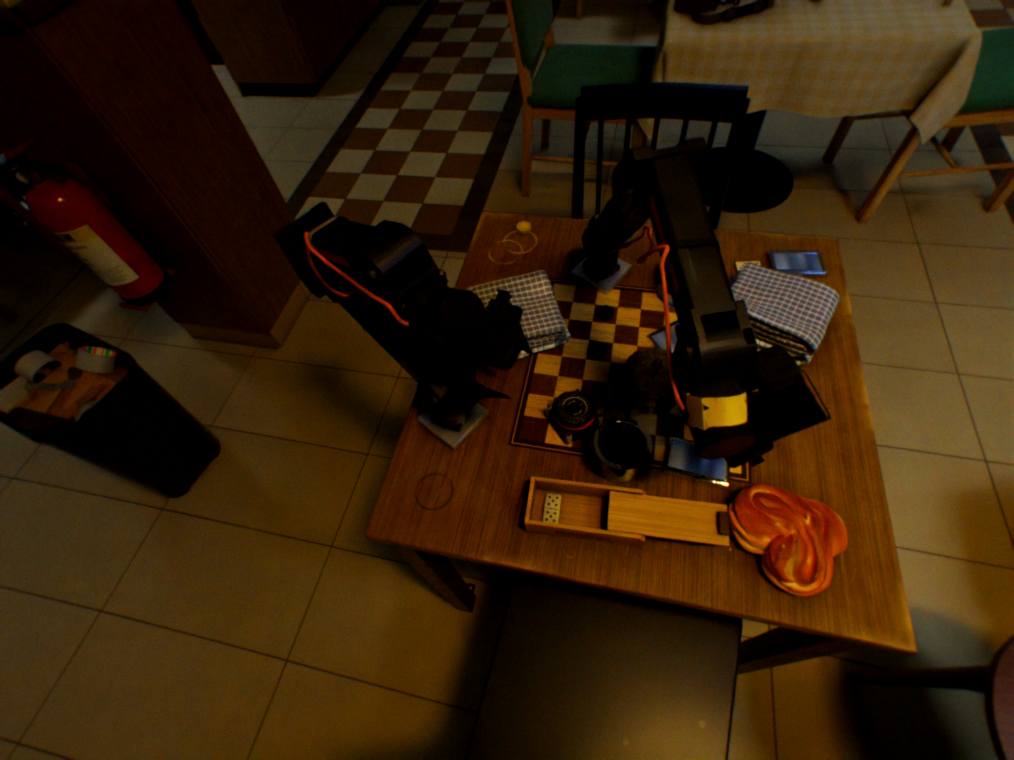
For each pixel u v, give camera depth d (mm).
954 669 918
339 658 1364
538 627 948
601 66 1999
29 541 1643
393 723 1271
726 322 530
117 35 1228
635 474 780
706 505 720
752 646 1053
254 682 1353
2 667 1442
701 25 1557
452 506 797
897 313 1801
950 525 1401
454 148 2627
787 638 885
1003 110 1697
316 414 1803
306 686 1335
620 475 765
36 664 1436
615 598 963
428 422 866
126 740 1311
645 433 756
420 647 1361
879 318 1797
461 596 1238
